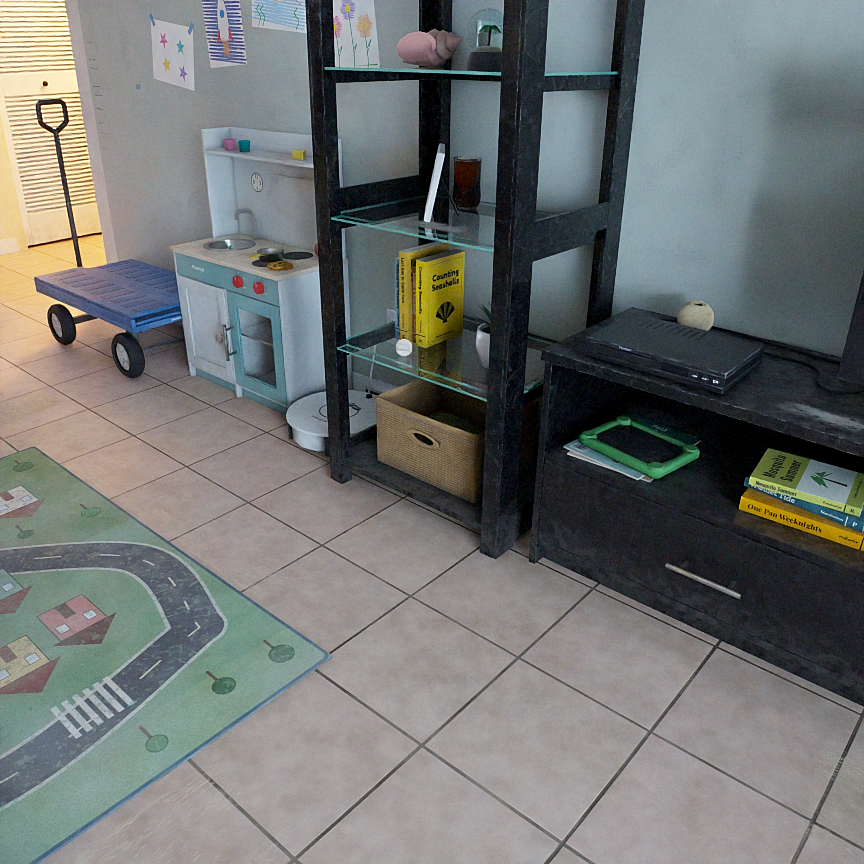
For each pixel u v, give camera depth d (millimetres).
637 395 1982
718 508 1540
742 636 1566
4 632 1634
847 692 1488
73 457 2349
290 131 2543
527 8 1352
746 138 1620
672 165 1747
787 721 1445
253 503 2127
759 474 1524
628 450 1702
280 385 2547
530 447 2117
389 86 2205
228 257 2553
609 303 1945
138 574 1826
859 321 1312
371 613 1723
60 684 1504
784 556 1441
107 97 3213
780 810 1271
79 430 2513
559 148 1921
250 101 2622
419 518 2069
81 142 4817
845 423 1331
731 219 1702
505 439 1757
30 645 1601
